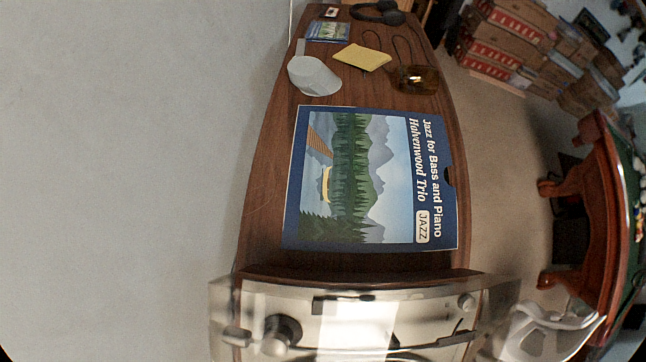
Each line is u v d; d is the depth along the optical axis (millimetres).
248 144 444
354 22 551
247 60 360
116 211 129
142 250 157
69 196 79
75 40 52
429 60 482
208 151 289
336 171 368
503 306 711
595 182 478
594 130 410
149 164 172
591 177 515
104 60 88
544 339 232
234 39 288
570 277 518
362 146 384
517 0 564
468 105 1284
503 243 942
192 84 220
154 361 108
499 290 835
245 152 433
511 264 886
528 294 782
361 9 593
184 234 236
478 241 963
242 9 274
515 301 783
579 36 494
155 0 105
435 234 324
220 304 315
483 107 1282
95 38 69
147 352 107
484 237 967
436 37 1280
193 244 256
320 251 323
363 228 334
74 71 64
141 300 136
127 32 97
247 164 451
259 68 429
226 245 363
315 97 434
